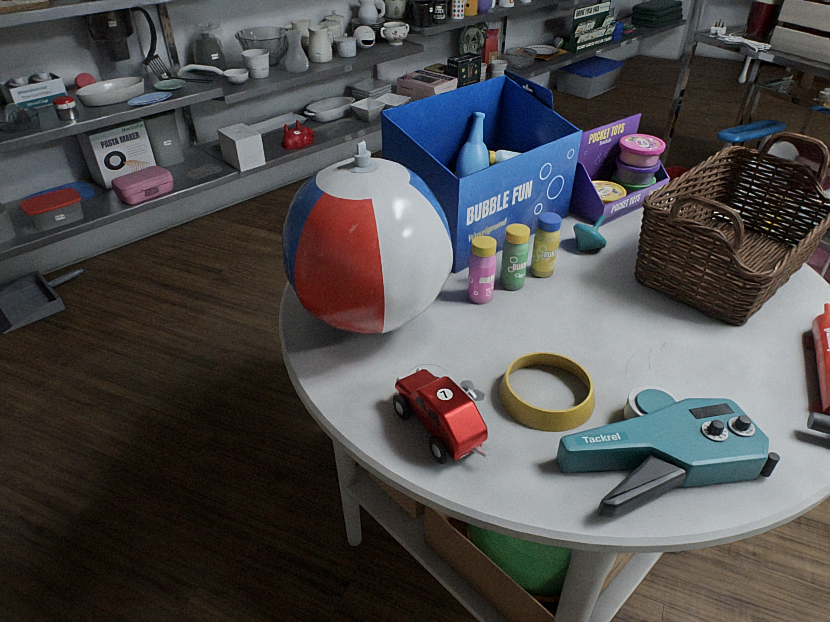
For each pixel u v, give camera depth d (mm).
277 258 2435
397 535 1196
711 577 1375
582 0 3349
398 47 2660
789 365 835
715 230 843
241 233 2591
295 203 758
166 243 2529
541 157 1018
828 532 1464
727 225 1127
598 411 769
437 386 712
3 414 1775
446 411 681
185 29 2309
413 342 876
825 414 741
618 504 624
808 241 904
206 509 1520
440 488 678
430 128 1076
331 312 761
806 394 791
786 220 1059
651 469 656
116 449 1671
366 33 2580
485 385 806
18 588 1361
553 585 1049
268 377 1894
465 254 1007
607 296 962
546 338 882
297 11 2594
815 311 930
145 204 2135
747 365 835
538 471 696
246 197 2835
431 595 1345
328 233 711
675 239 900
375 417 762
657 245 1014
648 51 4683
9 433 1718
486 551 1099
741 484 681
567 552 1089
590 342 874
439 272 775
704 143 3342
